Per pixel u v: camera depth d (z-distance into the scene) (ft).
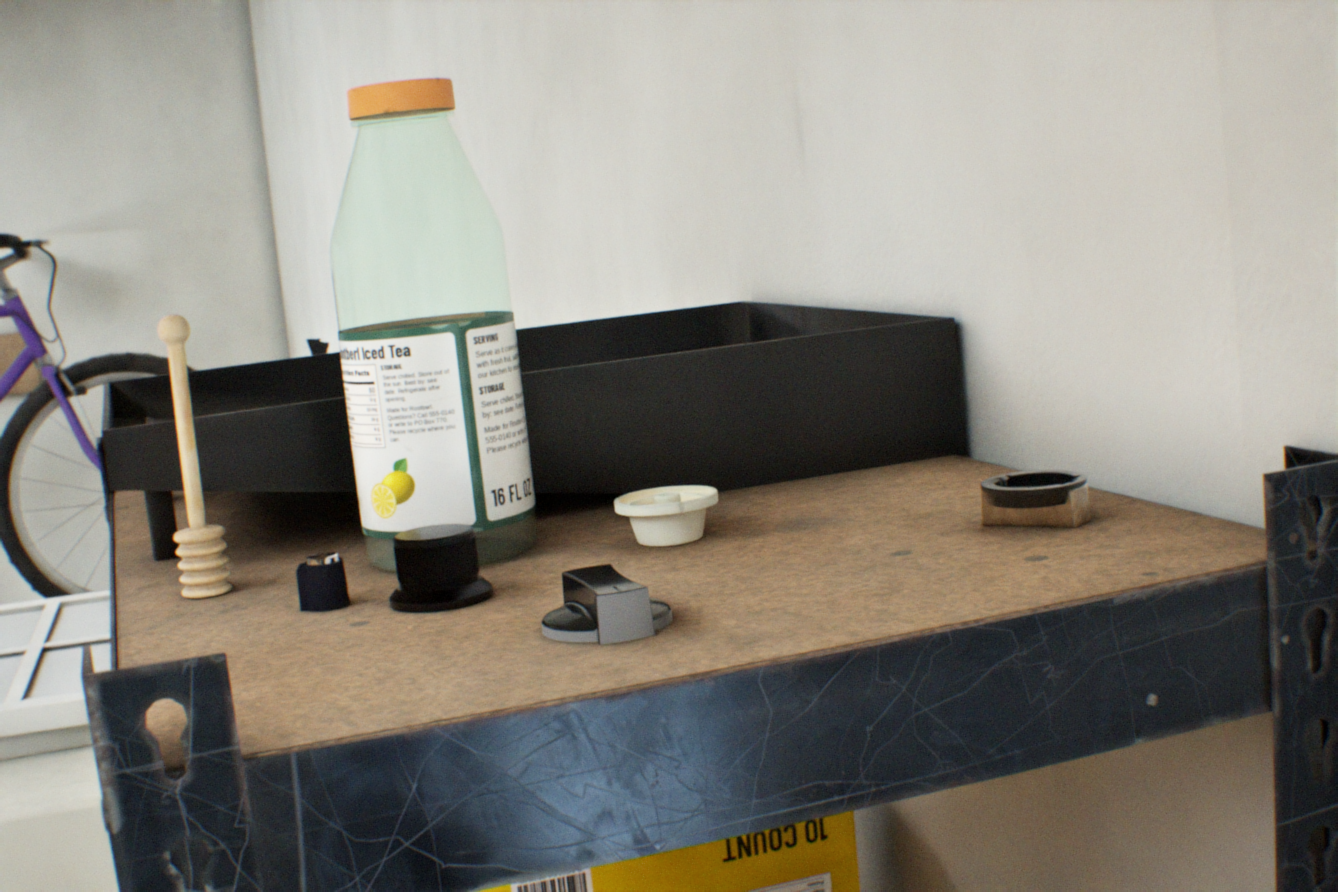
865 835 3.401
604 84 4.376
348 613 2.045
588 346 3.493
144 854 1.479
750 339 3.559
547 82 4.906
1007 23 2.443
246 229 13.280
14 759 3.868
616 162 4.372
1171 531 2.026
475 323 2.204
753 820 1.666
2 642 4.592
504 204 5.631
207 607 2.155
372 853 1.553
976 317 2.667
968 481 2.489
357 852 1.548
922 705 1.709
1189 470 2.174
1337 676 1.855
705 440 2.599
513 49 5.234
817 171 3.172
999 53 2.478
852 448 2.674
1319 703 1.852
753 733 1.656
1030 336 2.516
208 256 13.211
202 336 13.261
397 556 2.036
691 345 3.560
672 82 3.874
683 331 3.551
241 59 13.128
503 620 1.934
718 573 2.062
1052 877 2.672
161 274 13.115
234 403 3.289
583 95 4.573
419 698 1.650
